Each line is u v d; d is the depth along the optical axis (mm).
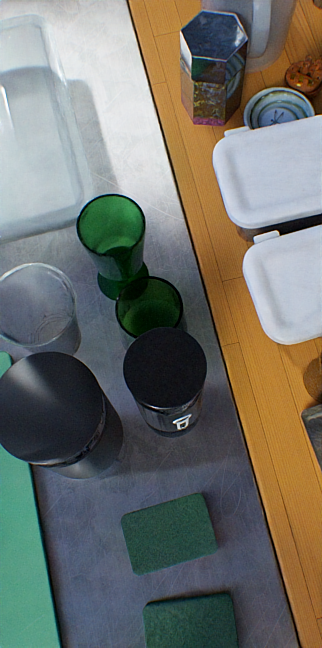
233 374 756
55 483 724
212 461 725
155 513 679
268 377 754
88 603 682
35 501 706
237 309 782
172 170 870
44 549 691
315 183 719
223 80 776
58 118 884
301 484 713
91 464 567
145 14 936
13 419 493
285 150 735
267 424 736
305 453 723
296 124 742
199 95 810
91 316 788
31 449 485
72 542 703
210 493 714
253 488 714
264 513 720
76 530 707
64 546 702
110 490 719
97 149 865
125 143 866
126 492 718
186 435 736
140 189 842
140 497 716
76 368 504
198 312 783
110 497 717
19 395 499
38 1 952
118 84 898
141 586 686
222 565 689
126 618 676
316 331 660
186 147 860
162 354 550
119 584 687
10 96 899
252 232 783
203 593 681
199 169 848
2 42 930
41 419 492
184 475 721
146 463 727
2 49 926
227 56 745
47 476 727
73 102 891
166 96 888
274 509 705
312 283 681
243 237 813
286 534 696
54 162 861
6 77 910
